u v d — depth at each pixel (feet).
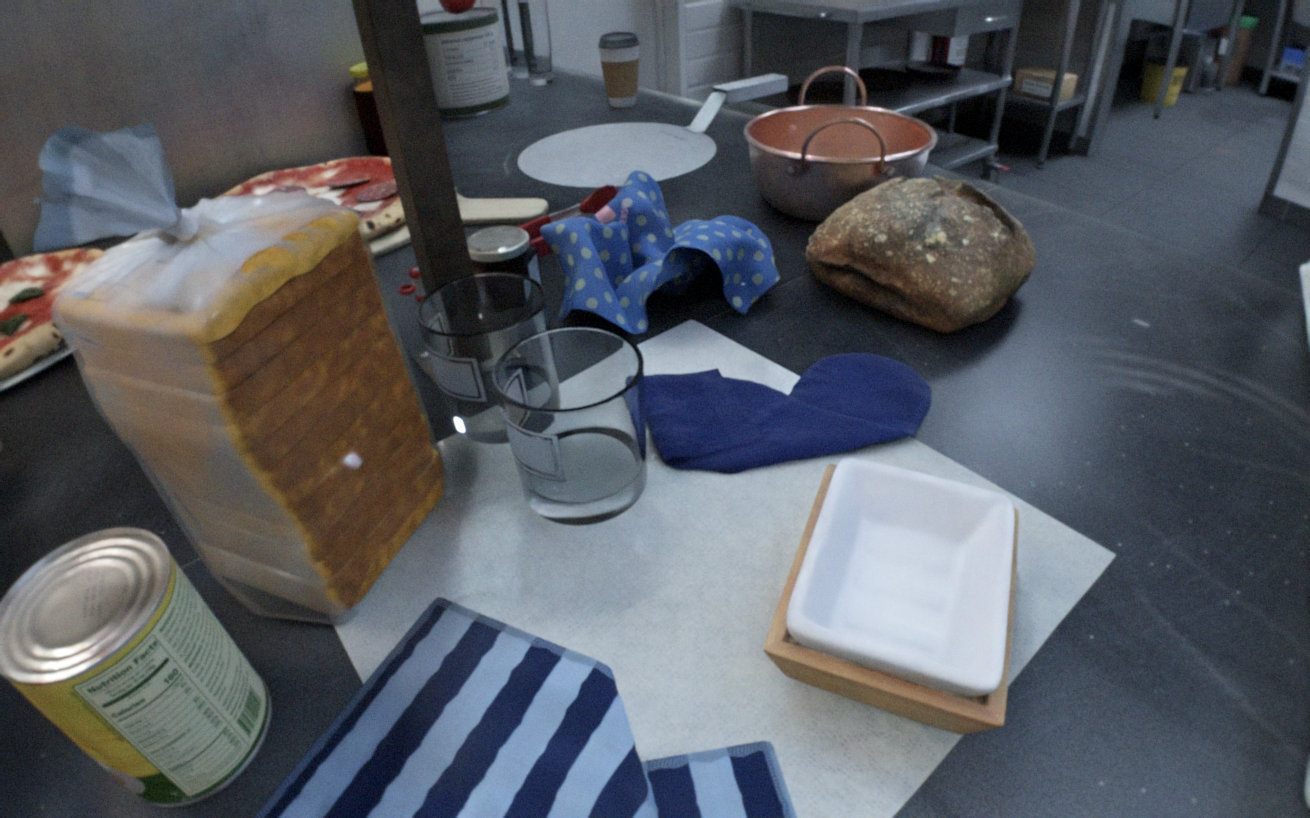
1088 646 1.036
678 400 1.566
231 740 0.925
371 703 1.030
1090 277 1.959
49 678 0.715
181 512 1.079
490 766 0.946
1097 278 1.953
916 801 0.879
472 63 3.563
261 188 2.796
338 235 0.980
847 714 0.981
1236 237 8.803
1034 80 10.540
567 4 7.433
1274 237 8.794
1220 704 0.930
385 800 0.913
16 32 2.194
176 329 0.804
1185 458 1.346
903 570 1.088
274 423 0.934
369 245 2.343
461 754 0.962
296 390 0.963
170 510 1.401
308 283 0.945
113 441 1.603
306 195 1.076
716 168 2.822
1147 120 13.172
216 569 1.134
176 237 0.910
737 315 1.889
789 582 1.028
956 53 10.693
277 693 1.056
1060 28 10.812
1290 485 1.259
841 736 0.956
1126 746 0.903
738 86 3.229
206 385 0.844
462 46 3.495
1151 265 2.006
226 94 2.790
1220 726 0.903
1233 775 0.843
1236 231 8.955
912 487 1.131
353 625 1.151
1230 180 10.514
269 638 1.140
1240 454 1.341
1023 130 12.111
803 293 1.964
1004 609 0.913
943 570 1.076
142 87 2.578
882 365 1.642
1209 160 11.280
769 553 1.225
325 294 0.984
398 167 1.443
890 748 0.936
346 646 1.118
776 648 0.942
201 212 1.005
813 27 9.292
